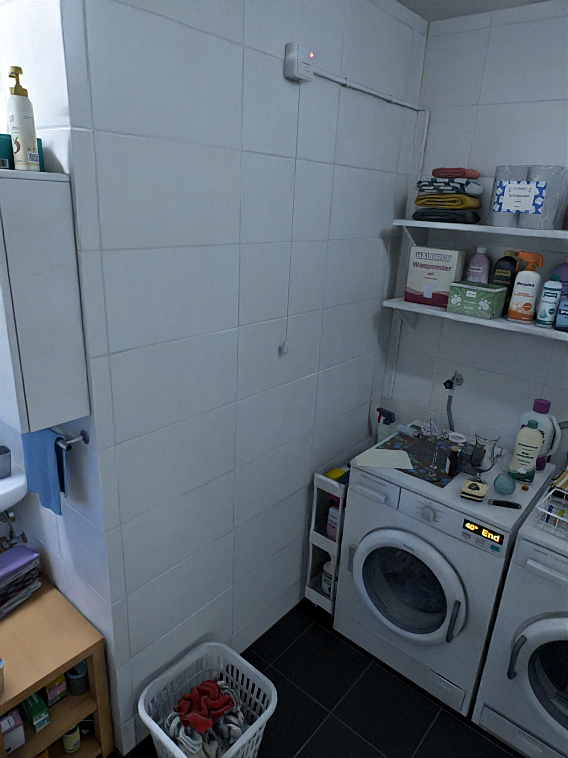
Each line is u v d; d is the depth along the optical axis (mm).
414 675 1970
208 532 1718
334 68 1603
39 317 1104
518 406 2060
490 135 1897
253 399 1719
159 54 1144
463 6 1775
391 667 2059
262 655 2081
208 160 1322
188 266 1361
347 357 2125
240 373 1634
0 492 1545
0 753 1350
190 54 1203
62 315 1143
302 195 1642
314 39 1503
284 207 1591
